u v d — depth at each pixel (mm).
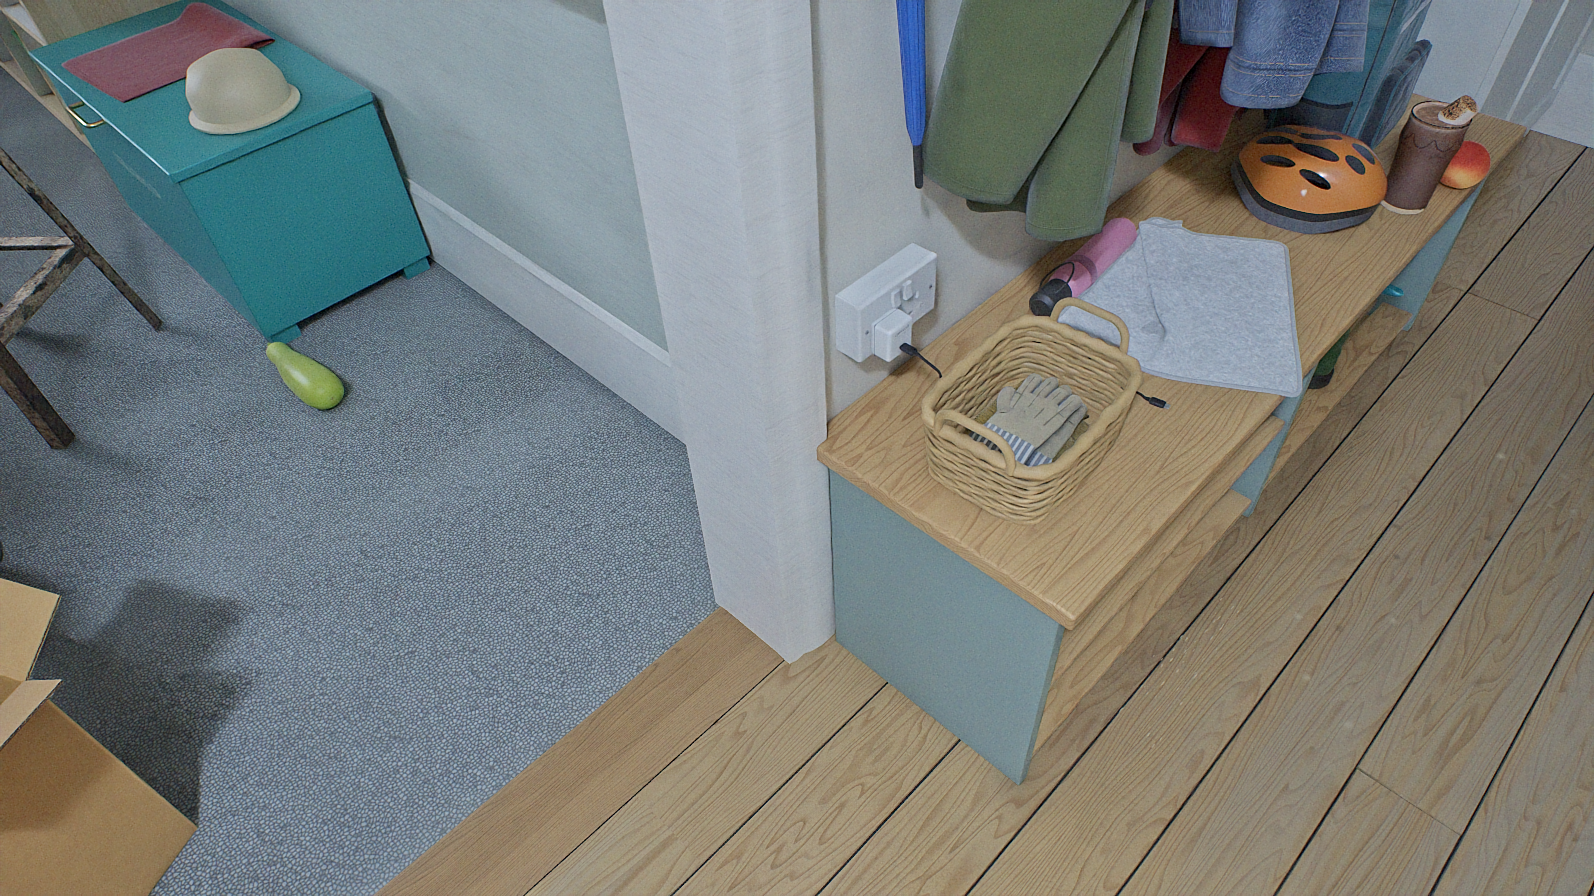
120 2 2433
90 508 1884
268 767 1503
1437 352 2013
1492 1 1732
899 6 958
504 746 1510
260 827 1440
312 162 2034
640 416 1989
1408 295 2016
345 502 1866
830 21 957
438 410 2027
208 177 1906
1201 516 1456
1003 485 1137
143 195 2264
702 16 862
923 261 1227
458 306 2261
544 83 1590
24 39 2631
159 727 1558
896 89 1082
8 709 1100
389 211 2209
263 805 1462
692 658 1596
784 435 1233
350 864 1397
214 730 1550
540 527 1803
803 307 1111
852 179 1104
